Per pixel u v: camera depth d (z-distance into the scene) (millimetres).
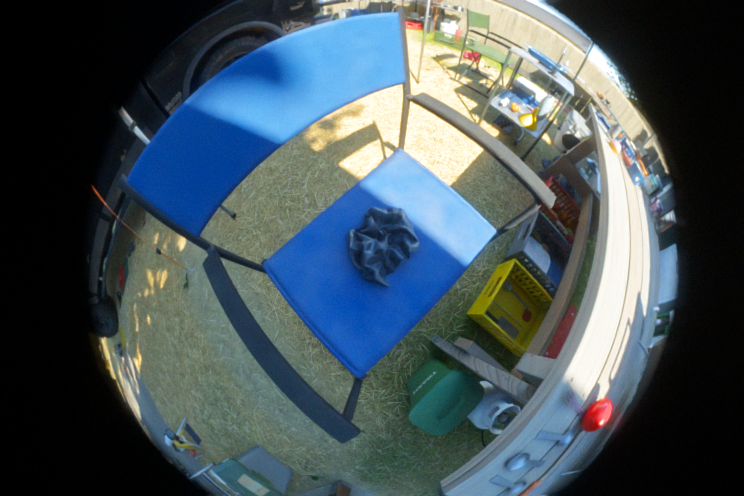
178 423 545
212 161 224
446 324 883
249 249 969
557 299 672
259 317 881
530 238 883
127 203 633
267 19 599
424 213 541
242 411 721
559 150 1215
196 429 585
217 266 271
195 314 858
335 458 672
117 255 935
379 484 607
